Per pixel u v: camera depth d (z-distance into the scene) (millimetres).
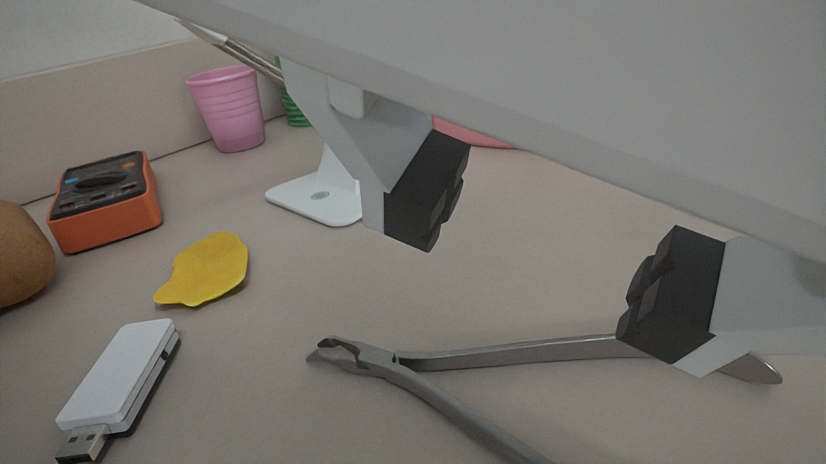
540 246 249
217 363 208
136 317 248
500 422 161
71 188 358
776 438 141
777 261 73
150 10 478
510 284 225
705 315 77
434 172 91
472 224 280
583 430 153
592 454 146
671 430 149
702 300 78
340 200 326
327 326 218
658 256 87
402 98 56
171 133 499
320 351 193
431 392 167
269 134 515
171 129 498
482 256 249
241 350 213
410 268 250
